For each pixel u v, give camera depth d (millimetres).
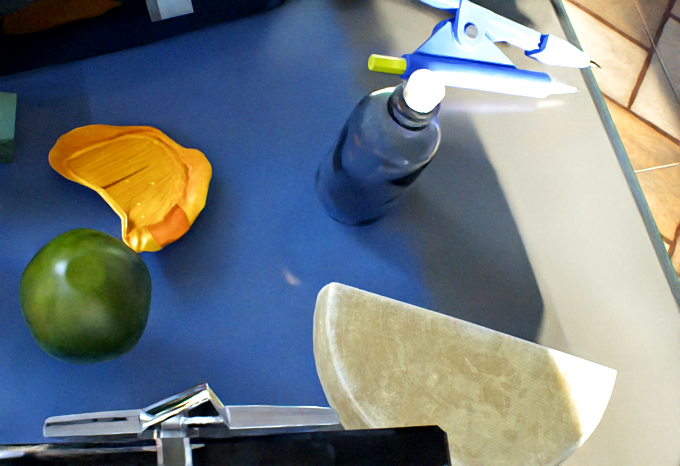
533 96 590
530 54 594
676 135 1831
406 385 482
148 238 494
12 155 489
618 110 1815
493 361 495
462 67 567
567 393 500
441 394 484
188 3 173
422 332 492
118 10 507
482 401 487
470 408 485
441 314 498
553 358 505
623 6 1909
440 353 490
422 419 478
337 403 485
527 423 490
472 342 496
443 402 483
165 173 516
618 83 1838
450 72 564
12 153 488
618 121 1806
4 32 487
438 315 497
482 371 492
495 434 484
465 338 496
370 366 481
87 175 504
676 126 1839
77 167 503
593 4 1890
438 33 566
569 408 498
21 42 496
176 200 510
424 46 563
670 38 1912
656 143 1812
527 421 490
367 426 475
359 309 489
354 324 486
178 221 504
